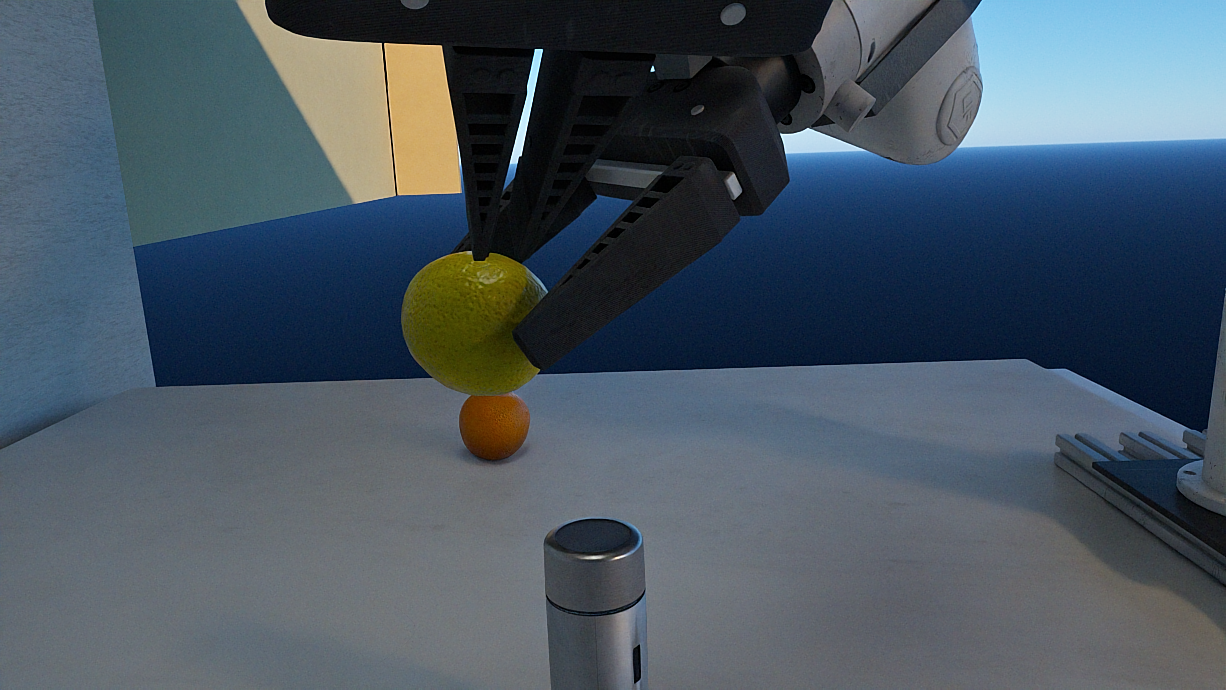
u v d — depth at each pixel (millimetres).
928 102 437
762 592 606
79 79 1260
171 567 677
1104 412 973
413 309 322
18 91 1129
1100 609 568
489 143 222
